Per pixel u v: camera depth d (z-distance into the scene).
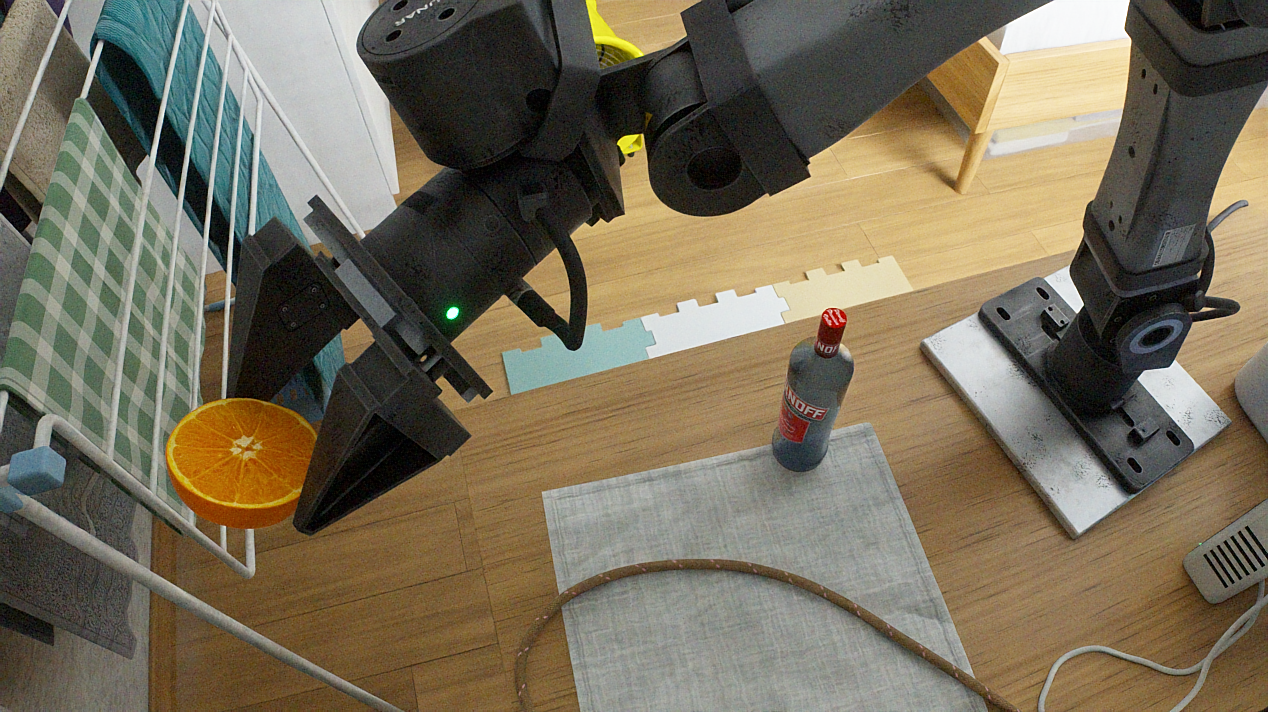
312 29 1.363
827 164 1.889
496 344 1.612
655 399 0.589
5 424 0.630
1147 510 0.525
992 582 0.502
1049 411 0.562
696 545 0.524
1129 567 0.503
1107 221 0.430
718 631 0.491
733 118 0.301
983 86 1.555
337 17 1.363
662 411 0.583
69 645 1.007
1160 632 0.476
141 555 1.274
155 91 0.807
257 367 0.357
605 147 0.344
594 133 0.327
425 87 0.275
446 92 0.278
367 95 1.557
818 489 0.543
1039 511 0.529
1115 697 0.455
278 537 1.383
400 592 1.325
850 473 0.550
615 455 0.564
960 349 0.595
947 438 0.564
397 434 0.344
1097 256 0.453
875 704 0.462
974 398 0.570
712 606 0.500
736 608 0.498
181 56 0.912
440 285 0.324
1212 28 0.302
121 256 0.700
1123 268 0.422
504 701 1.221
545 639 0.492
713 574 0.512
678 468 0.556
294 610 1.306
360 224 1.786
